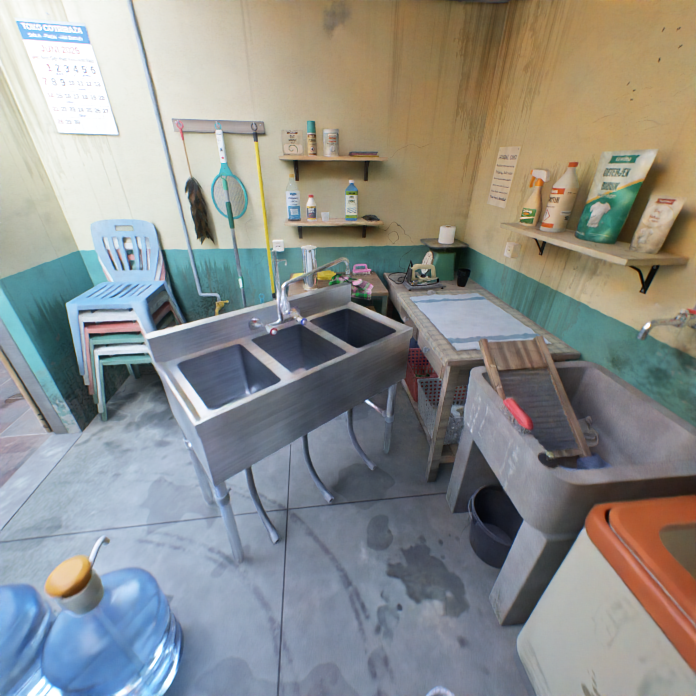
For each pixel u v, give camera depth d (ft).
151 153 6.132
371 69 5.894
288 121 6.126
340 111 6.143
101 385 6.609
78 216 6.509
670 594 1.941
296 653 3.675
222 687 3.447
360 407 7.350
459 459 4.744
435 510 5.176
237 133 6.128
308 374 3.679
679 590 1.923
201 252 7.104
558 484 2.672
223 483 3.659
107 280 6.995
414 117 6.329
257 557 4.545
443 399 4.721
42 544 4.713
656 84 3.420
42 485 5.556
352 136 6.362
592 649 2.458
